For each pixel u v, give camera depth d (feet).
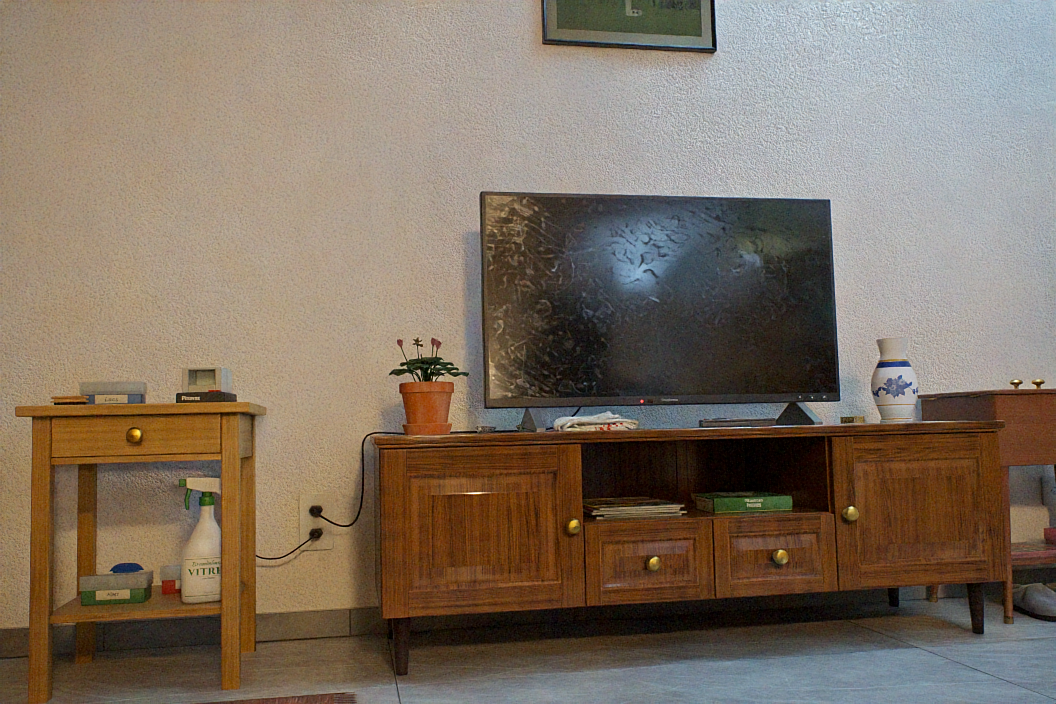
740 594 6.940
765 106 9.056
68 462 6.303
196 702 6.078
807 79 9.161
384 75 8.397
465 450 6.653
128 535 7.701
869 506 7.197
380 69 8.395
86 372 7.742
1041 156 9.576
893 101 9.315
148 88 8.014
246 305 8.019
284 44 8.256
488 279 7.645
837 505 7.137
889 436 7.262
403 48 8.449
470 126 8.504
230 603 6.407
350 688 6.320
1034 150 9.566
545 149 8.617
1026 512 9.221
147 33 8.049
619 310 7.827
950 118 9.418
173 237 7.953
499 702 5.913
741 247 8.073
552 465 6.759
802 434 7.116
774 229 8.142
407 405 7.127
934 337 9.190
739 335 8.005
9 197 7.741
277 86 8.215
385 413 8.161
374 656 7.204
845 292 9.054
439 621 8.071
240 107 8.142
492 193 7.712
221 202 8.049
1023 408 7.975
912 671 6.400
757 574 7.004
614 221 7.882
